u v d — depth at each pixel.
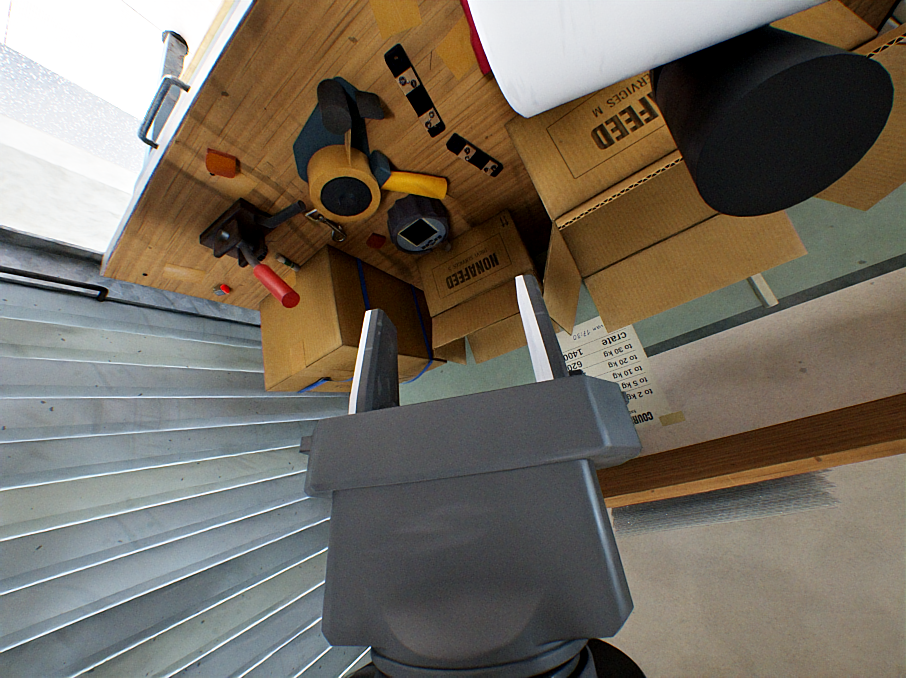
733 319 0.612
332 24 0.281
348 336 0.531
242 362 0.785
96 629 0.417
